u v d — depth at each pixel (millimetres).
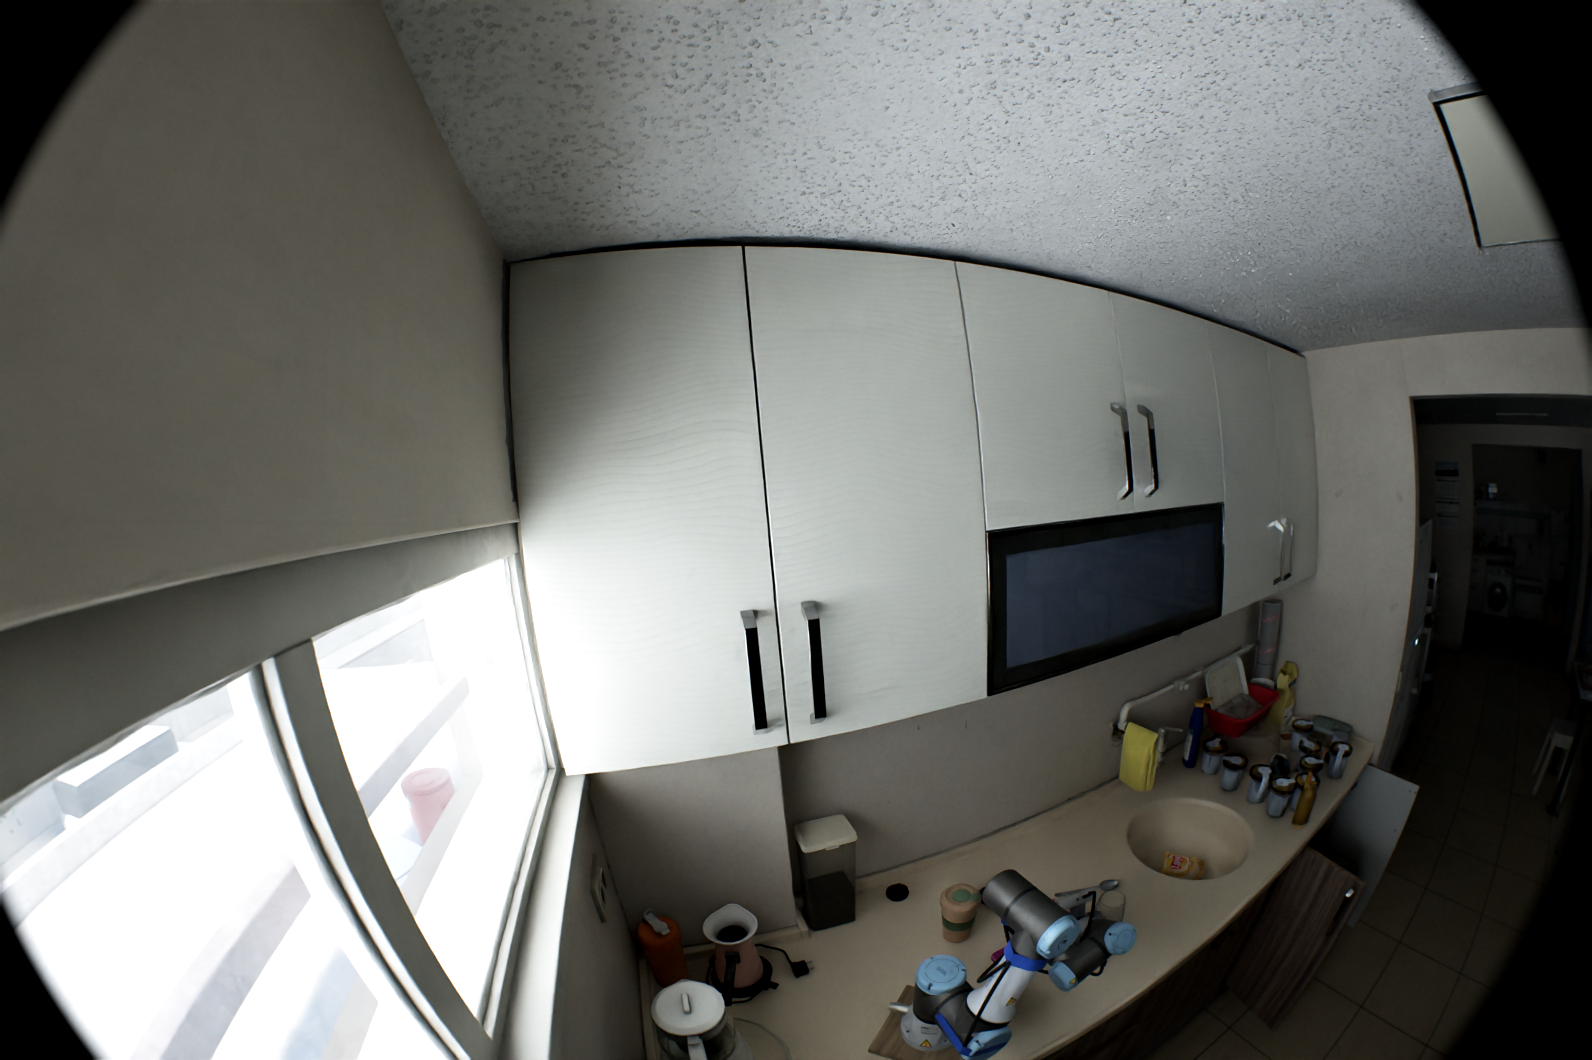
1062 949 565
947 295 866
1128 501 1008
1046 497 949
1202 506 1084
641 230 696
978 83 389
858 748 1203
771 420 815
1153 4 203
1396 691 946
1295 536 1256
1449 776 1136
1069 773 1389
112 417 77
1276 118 282
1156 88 324
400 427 353
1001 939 956
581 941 603
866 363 842
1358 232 421
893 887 1140
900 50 348
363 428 291
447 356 460
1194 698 1531
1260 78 232
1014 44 316
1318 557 1324
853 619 876
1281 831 927
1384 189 274
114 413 78
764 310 796
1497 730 1014
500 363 676
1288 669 1454
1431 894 647
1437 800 1078
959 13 285
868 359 842
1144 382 1000
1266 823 991
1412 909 682
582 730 789
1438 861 757
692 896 1017
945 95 418
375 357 304
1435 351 665
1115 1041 783
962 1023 592
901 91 416
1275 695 1358
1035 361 920
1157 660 1443
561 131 419
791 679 860
